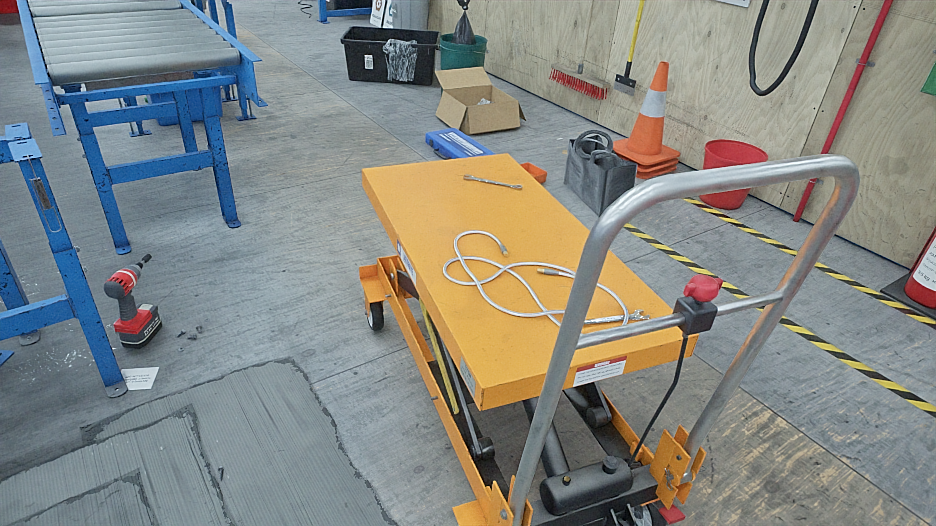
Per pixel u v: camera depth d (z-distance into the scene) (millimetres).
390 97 3766
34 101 3372
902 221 2330
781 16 2501
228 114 3369
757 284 2223
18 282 1730
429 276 1234
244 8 5691
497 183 1605
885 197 2358
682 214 2659
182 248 2213
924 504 1457
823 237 795
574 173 2739
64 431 1498
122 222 2342
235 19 5296
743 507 1422
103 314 1878
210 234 2304
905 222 2323
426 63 3914
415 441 1532
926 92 2086
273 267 2143
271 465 1444
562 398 1686
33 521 1287
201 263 2139
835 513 1422
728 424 1638
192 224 2359
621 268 1299
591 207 2646
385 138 3202
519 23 3883
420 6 4495
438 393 1393
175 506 1336
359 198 2617
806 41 2445
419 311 1978
